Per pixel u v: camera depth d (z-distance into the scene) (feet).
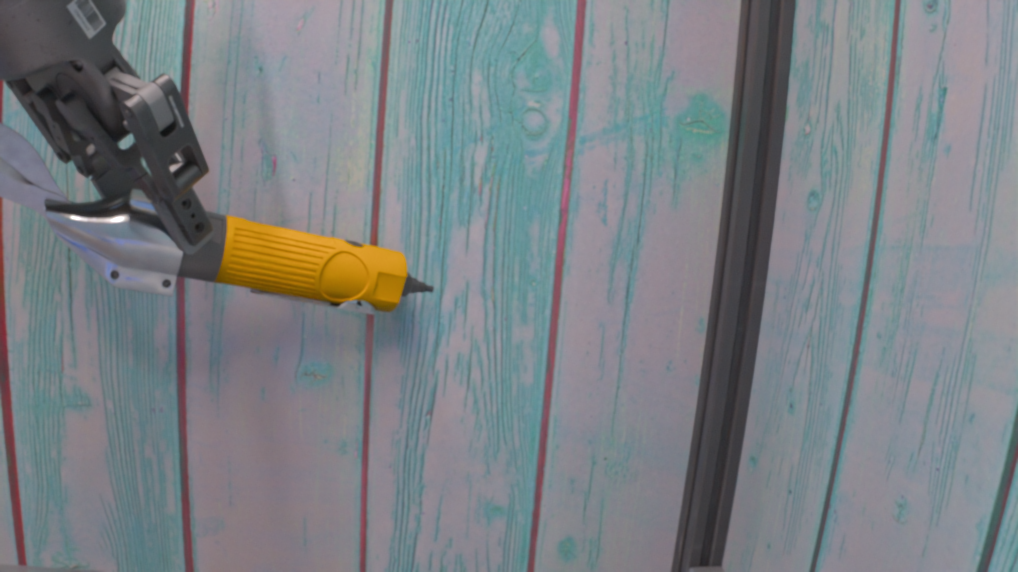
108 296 1.581
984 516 1.004
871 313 1.321
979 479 1.022
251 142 1.571
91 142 1.121
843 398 1.396
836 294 1.439
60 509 1.653
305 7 1.533
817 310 1.506
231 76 1.536
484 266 1.709
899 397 1.227
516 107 1.650
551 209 1.708
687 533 1.859
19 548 1.654
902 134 1.240
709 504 1.817
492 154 1.662
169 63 1.508
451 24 1.591
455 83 1.618
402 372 1.726
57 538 1.665
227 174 1.576
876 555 1.251
